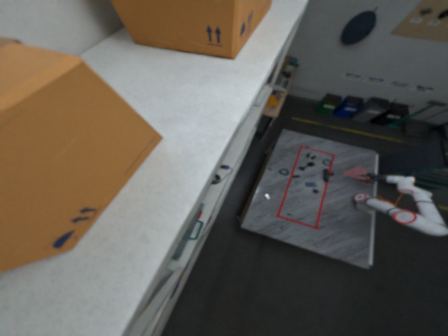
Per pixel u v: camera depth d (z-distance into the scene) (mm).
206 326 1642
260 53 433
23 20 324
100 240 218
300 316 1687
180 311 1694
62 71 123
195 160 277
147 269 203
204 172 267
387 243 2021
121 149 212
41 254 170
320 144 1698
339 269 1886
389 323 1670
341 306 1729
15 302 187
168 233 223
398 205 2246
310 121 2949
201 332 1621
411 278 1853
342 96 2835
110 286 195
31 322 179
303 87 2884
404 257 1951
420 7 1563
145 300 215
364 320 1679
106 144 187
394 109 2756
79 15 398
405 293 1788
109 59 412
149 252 212
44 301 188
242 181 2385
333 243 1260
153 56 420
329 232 1297
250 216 1347
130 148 227
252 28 449
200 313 1689
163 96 351
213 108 336
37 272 201
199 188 254
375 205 1101
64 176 158
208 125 314
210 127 312
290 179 1508
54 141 137
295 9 563
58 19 368
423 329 1652
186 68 398
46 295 190
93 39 446
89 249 213
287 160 1603
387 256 1954
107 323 180
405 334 1633
